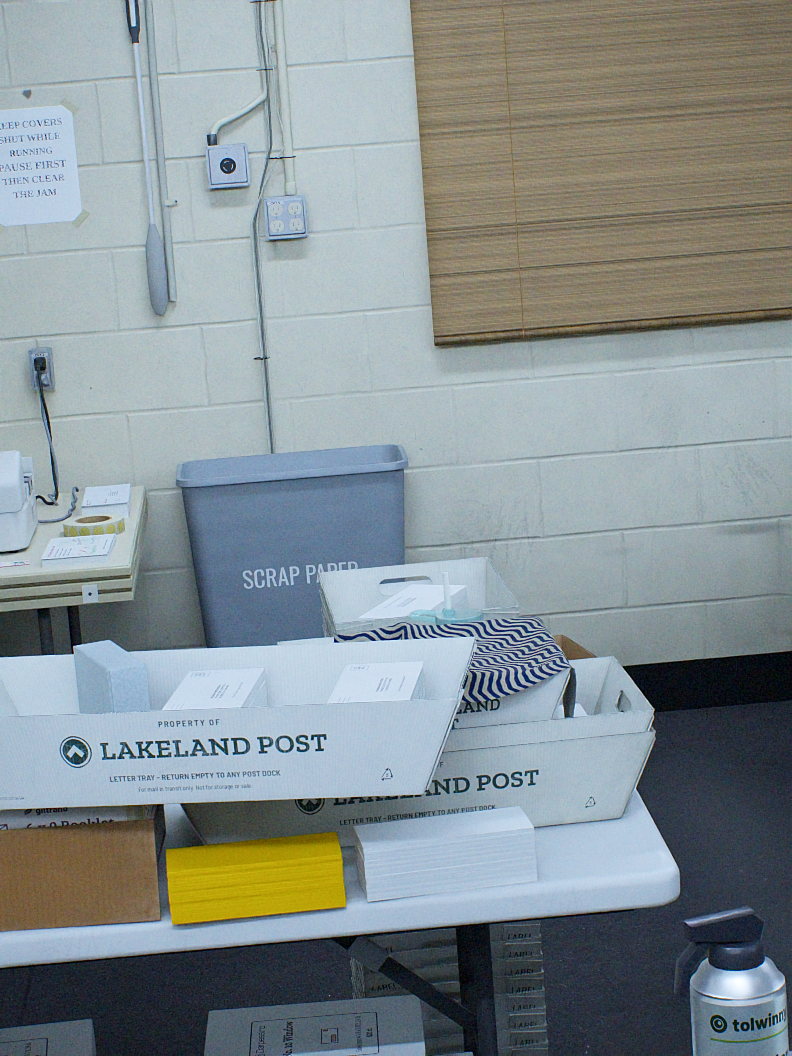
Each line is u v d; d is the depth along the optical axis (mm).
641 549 6224
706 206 6021
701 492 6205
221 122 5916
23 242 5971
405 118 5973
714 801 5568
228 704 2992
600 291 6045
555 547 6208
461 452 6144
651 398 6149
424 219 6024
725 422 6173
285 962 4797
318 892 3020
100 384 6052
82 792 2951
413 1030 3459
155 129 5921
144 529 5795
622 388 6139
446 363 6098
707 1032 1627
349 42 5928
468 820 3098
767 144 6001
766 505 6223
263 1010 3570
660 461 6182
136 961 4860
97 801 2953
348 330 6066
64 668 3212
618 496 6193
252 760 2915
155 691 3200
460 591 4048
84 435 6074
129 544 5318
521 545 6201
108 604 6161
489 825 3072
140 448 6089
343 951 4831
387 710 2877
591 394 6137
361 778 2909
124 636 6180
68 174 5945
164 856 3265
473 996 3574
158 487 6111
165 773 2932
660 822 5453
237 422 6092
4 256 5975
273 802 3215
